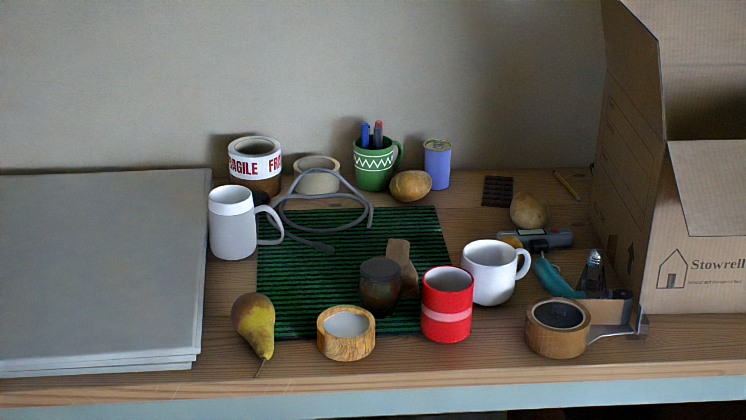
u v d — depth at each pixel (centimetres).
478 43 198.7
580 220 189.8
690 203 141.5
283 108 201.9
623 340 155.2
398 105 203.6
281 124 203.5
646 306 160.8
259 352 148.6
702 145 146.8
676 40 176.0
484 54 199.9
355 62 198.4
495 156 210.9
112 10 189.7
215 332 156.3
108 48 193.1
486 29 197.4
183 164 205.9
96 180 196.1
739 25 176.1
